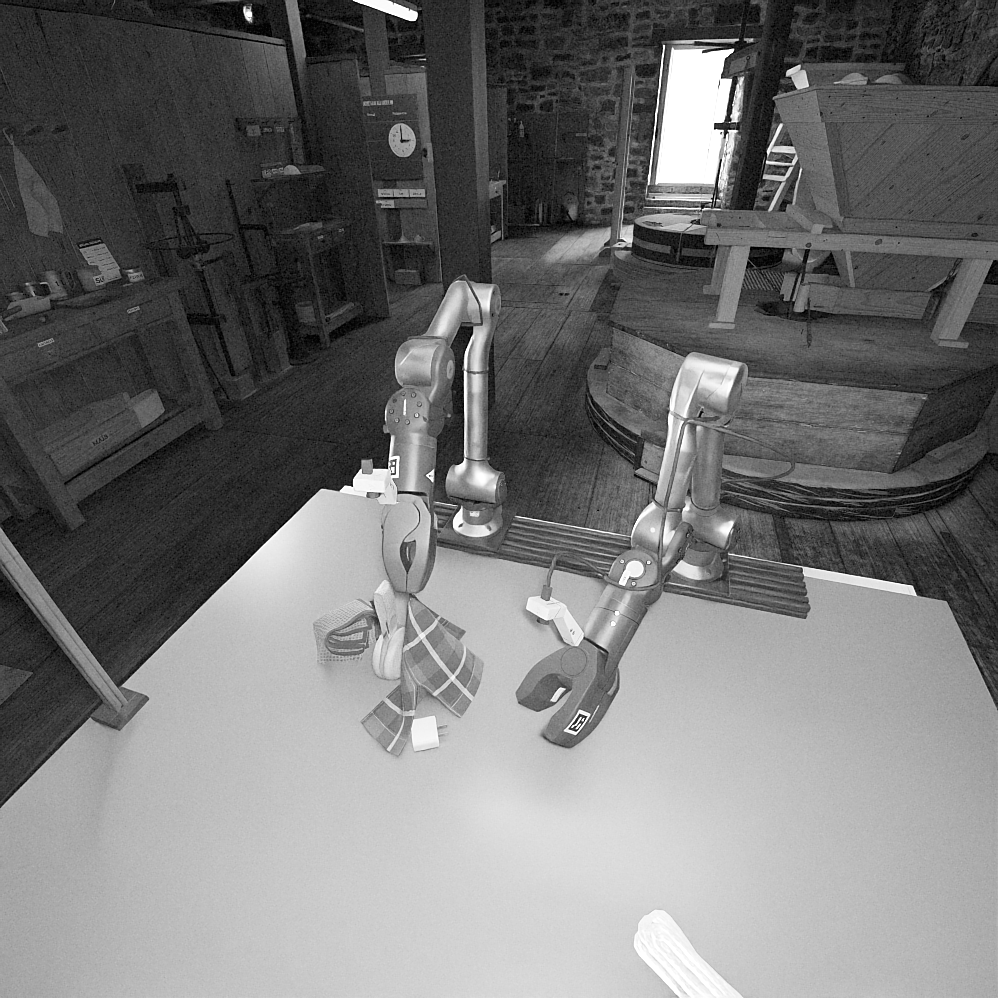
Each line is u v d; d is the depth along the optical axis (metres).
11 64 2.140
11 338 1.957
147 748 0.768
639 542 0.751
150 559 2.179
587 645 0.707
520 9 7.767
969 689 0.813
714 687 0.835
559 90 8.065
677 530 0.726
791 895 0.601
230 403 3.357
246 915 0.598
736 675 0.852
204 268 2.980
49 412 2.544
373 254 4.531
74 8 2.328
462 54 2.165
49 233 2.415
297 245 3.773
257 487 2.603
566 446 2.858
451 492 1.062
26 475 2.364
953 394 2.134
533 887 0.618
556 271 6.195
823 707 0.799
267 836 0.668
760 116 4.137
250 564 1.096
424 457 0.719
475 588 1.027
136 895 0.613
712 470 0.797
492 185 6.989
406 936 0.581
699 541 0.980
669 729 0.779
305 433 3.048
